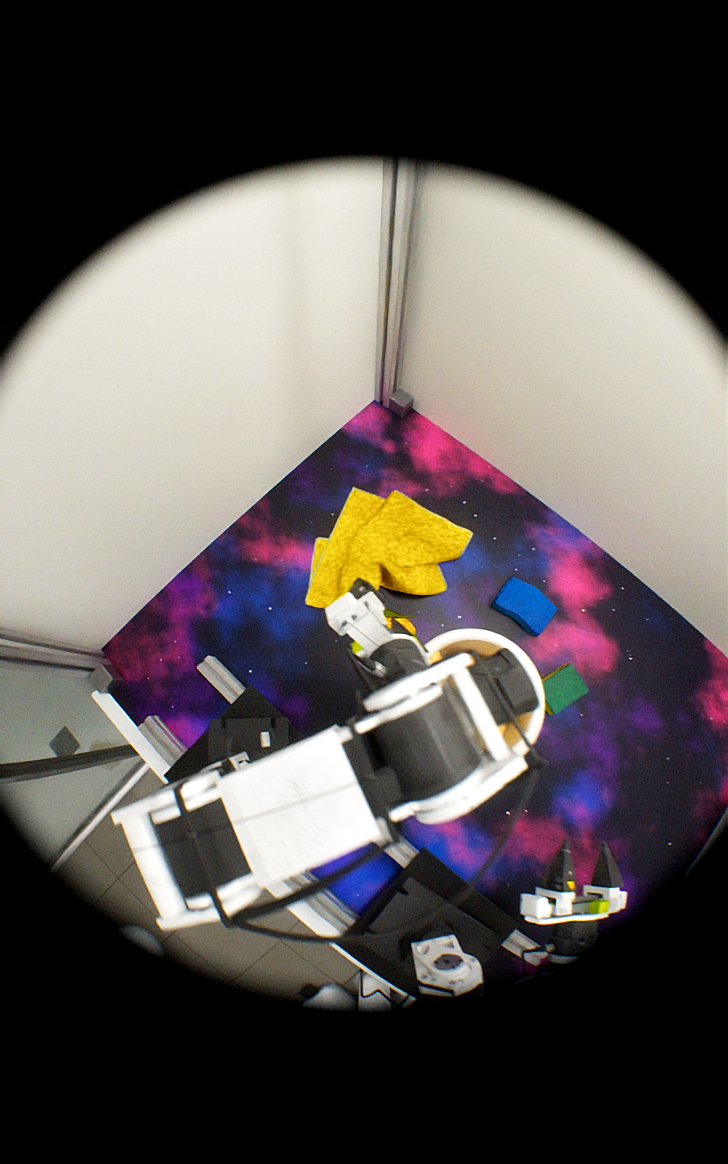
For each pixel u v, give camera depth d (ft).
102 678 2.010
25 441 1.078
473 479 2.541
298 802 0.677
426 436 2.636
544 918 1.183
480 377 2.072
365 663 1.010
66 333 0.954
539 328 1.605
